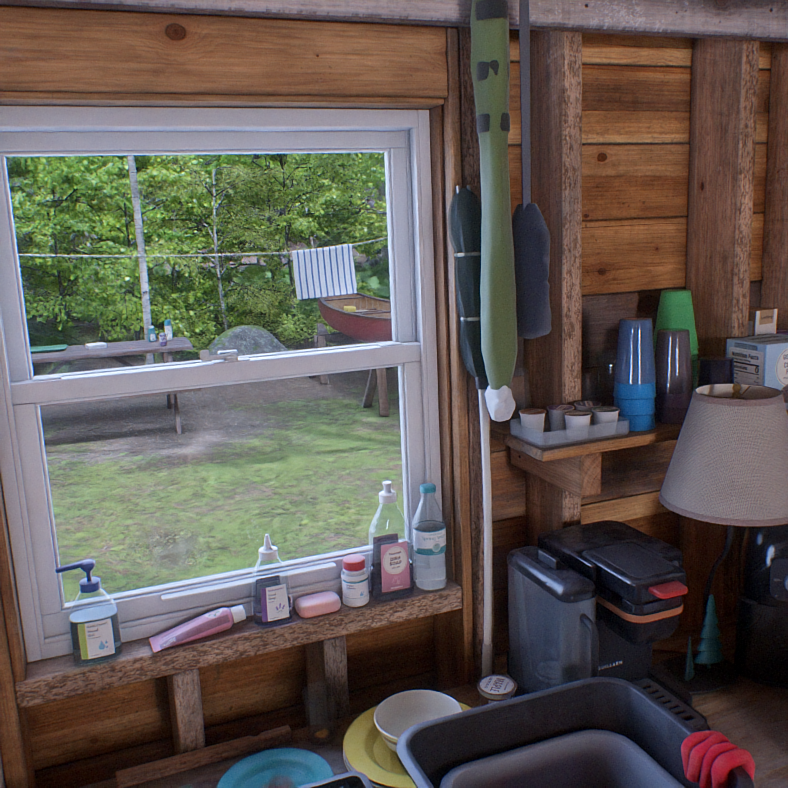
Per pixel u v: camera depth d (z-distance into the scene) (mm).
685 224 1856
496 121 1340
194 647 1438
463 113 1456
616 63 1723
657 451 1933
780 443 1389
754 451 1379
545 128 1584
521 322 1431
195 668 1447
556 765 1267
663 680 1558
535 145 1623
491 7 1310
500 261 1379
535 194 1643
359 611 1545
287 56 1329
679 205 1840
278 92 1333
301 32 1331
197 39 1275
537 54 1581
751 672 1594
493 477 1780
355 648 1727
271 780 1382
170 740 1610
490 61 1326
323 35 1344
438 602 1606
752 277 1952
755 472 1377
